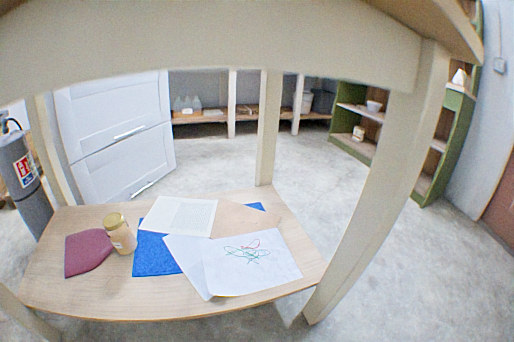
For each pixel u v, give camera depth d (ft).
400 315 1.705
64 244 1.615
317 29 0.477
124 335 1.421
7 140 1.285
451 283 1.871
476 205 3.044
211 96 8.030
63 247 1.573
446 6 0.287
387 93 5.767
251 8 0.406
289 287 1.633
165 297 1.428
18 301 0.653
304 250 2.039
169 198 2.694
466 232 2.796
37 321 0.779
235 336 1.687
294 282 1.682
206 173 4.753
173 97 7.534
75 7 0.254
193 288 1.559
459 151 3.416
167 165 4.561
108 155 2.955
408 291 2.003
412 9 0.382
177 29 0.382
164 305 1.357
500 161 2.337
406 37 0.568
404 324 1.570
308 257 1.952
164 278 1.602
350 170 5.285
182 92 7.563
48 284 1.096
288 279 1.711
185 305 1.395
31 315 0.739
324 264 1.863
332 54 0.526
